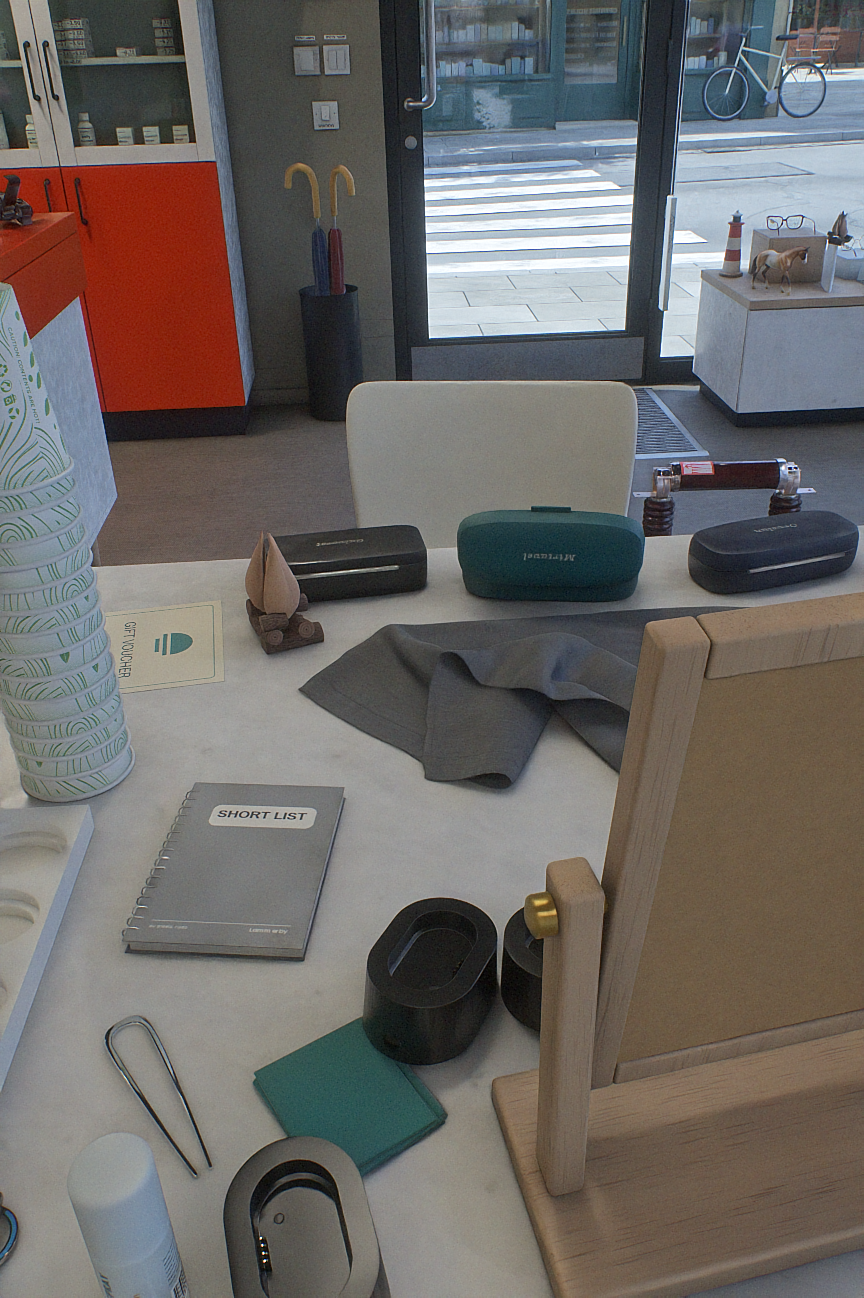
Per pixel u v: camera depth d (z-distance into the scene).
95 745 0.712
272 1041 0.542
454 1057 0.531
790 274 3.604
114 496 2.572
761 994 0.439
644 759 0.324
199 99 3.152
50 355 2.121
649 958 0.401
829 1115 0.477
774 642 0.305
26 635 0.654
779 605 0.312
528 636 0.900
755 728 0.330
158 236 3.336
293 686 0.844
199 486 3.312
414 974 0.539
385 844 0.674
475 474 1.519
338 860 0.662
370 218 3.746
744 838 0.366
